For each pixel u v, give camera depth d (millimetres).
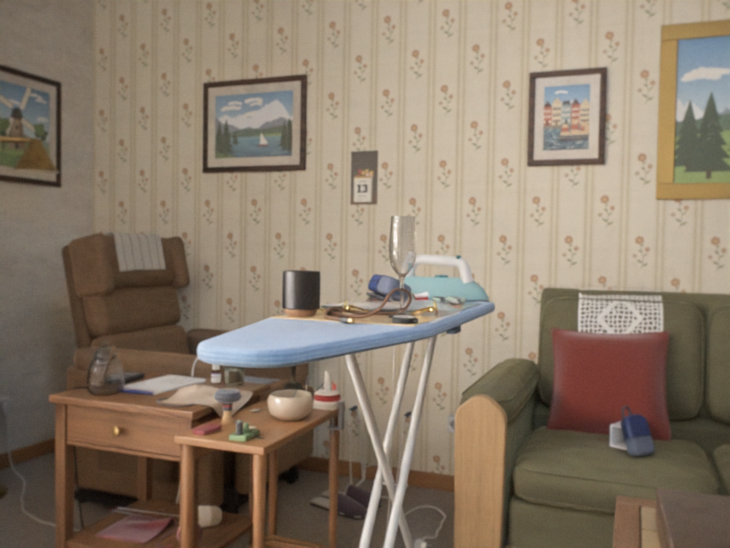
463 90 2903
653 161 2642
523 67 2811
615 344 2374
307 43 3161
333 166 3130
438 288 2122
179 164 3435
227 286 3352
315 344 1070
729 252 2556
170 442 1869
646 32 2639
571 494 1952
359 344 1155
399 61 3003
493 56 2854
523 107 2815
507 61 2834
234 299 3340
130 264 2891
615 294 2601
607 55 2693
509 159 2841
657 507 1275
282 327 1276
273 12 3221
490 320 2888
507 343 2864
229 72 3316
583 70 2709
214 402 1928
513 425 2229
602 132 2690
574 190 2751
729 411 2328
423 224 2983
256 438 1725
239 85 3280
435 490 2973
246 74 3282
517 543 2040
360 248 3093
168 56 3442
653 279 2654
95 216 3637
